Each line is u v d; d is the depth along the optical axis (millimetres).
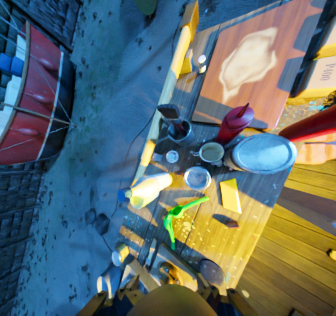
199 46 383
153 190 245
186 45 335
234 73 300
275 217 769
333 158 615
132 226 475
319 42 219
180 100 404
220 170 308
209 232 307
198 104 350
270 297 746
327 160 671
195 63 385
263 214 250
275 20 263
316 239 664
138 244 446
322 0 224
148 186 234
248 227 262
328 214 259
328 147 630
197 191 337
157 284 373
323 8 231
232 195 281
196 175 252
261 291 771
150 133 351
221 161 308
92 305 62
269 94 255
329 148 626
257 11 297
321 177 677
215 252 295
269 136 171
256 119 264
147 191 231
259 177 260
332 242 632
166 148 417
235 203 276
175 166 388
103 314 65
